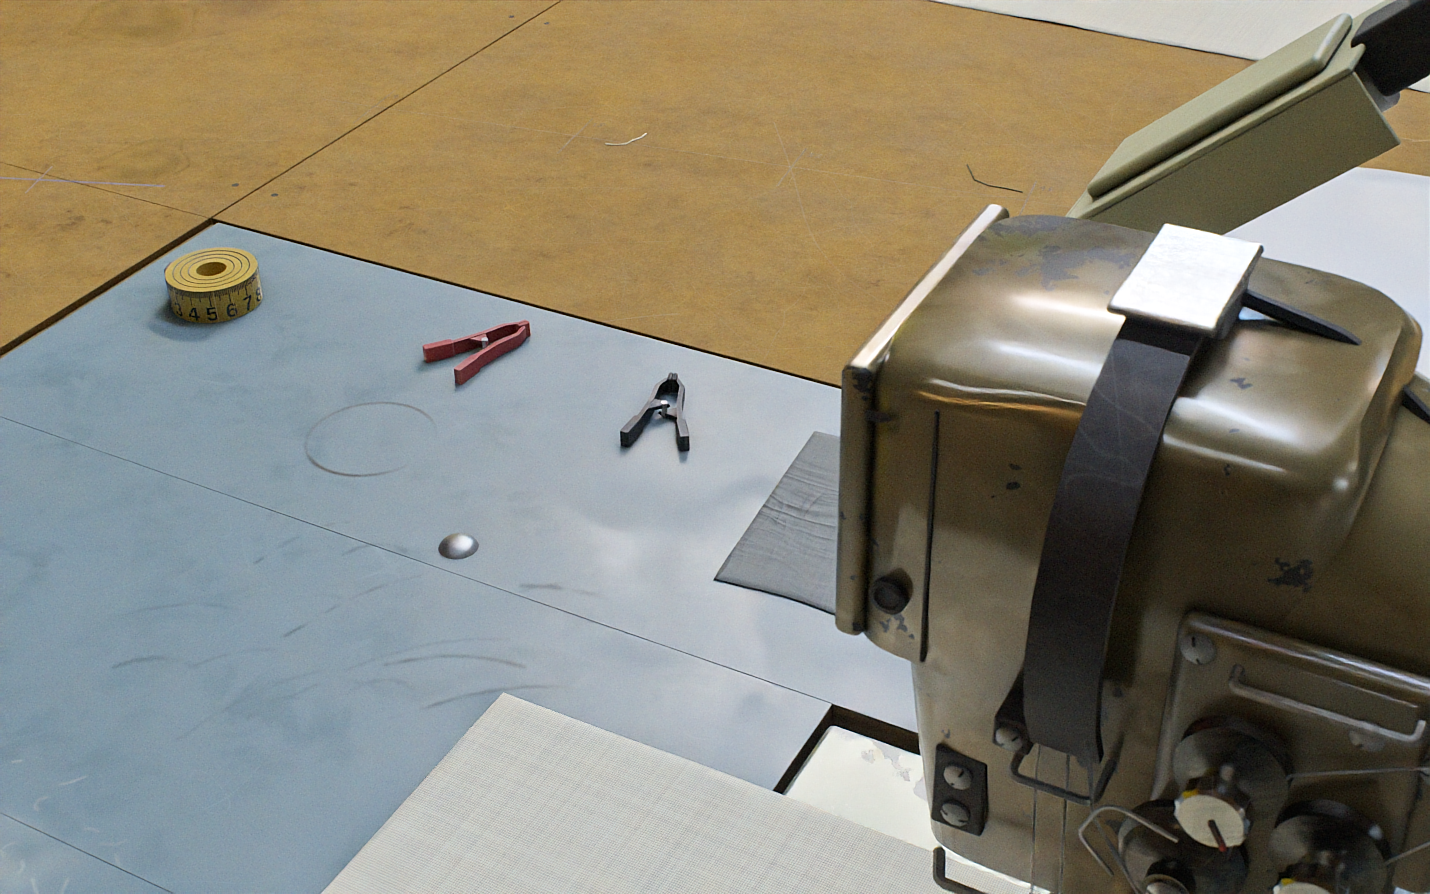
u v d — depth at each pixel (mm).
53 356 933
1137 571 427
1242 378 426
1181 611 427
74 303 980
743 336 937
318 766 684
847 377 441
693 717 702
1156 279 434
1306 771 423
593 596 764
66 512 821
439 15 1315
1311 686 410
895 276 985
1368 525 409
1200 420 412
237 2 1344
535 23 1298
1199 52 1232
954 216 1042
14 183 1100
